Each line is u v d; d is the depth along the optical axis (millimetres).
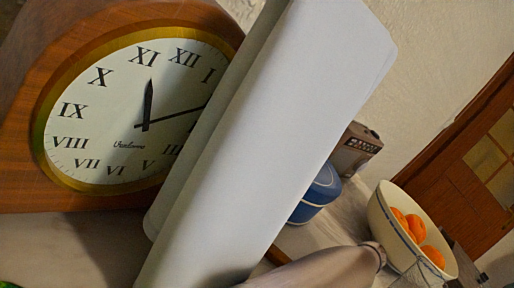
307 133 201
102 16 130
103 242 235
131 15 138
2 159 151
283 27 144
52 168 171
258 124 161
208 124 184
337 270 266
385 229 485
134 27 140
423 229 580
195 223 178
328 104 198
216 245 202
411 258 453
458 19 696
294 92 168
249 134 162
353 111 213
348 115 212
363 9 172
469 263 1114
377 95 763
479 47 969
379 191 526
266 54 149
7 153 151
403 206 635
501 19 900
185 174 200
